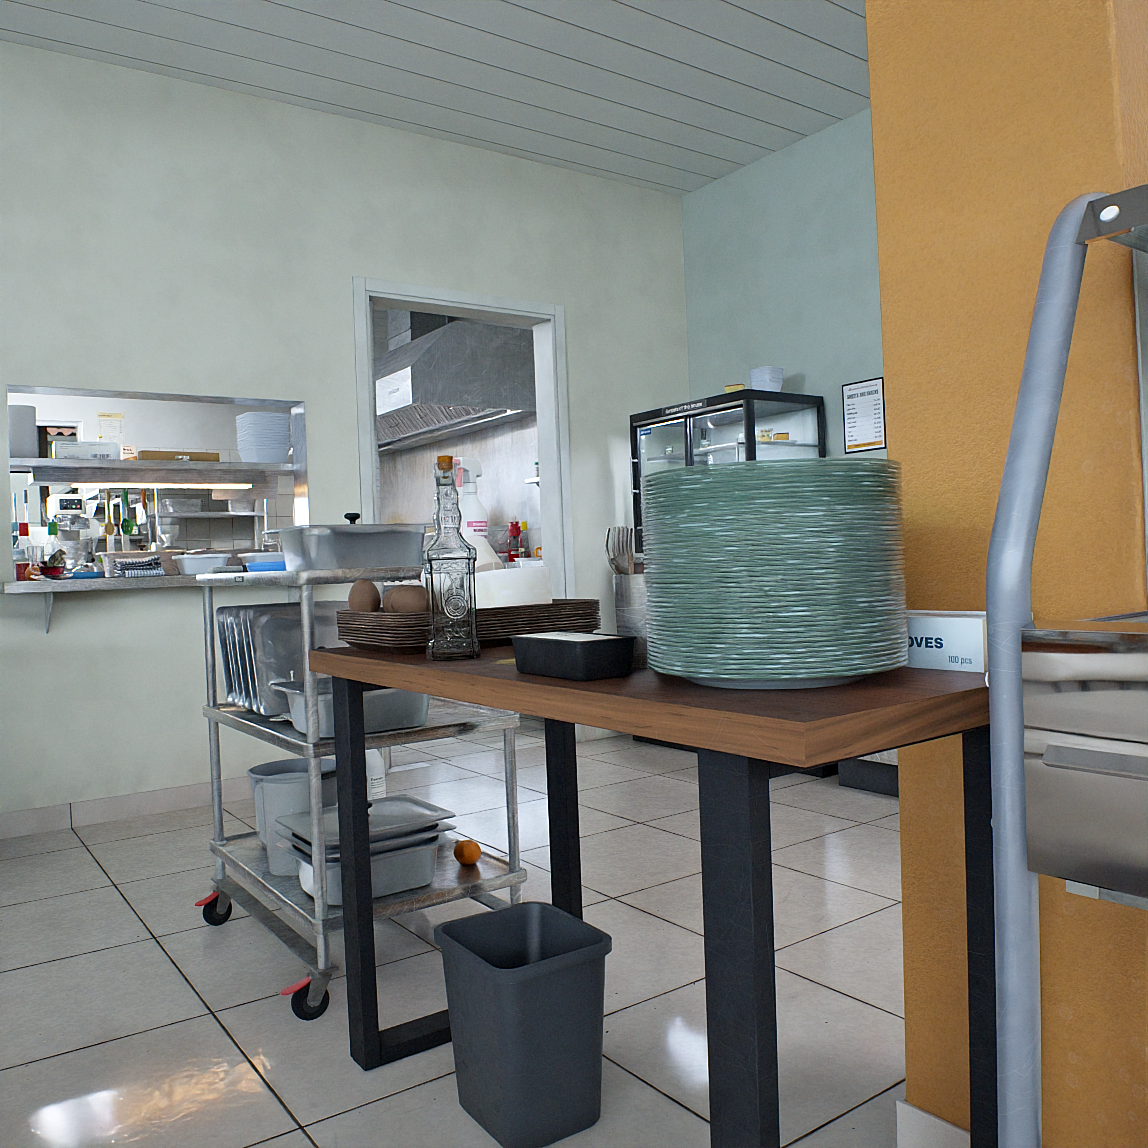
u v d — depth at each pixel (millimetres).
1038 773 828
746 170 4867
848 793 3573
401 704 2078
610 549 4944
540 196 4734
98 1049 1823
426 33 3519
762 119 4342
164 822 3529
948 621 1150
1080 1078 1184
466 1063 1547
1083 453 1160
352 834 1713
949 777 1326
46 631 3445
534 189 4715
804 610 991
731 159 4782
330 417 4098
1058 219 945
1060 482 1185
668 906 2494
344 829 1743
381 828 2031
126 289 3636
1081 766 787
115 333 3612
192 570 3627
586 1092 1507
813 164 4519
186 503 8074
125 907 2624
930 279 1321
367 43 3567
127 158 3642
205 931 2430
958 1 1265
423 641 1616
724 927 951
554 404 4755
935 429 1325
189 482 3965
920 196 1328
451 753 4650
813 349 4567
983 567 1274
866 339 4319
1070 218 934
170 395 3749
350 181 4165
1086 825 795
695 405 4418
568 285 4822
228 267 3859
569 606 1801
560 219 4801
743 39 3645
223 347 3844
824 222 4482
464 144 4493
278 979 2128
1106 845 782
